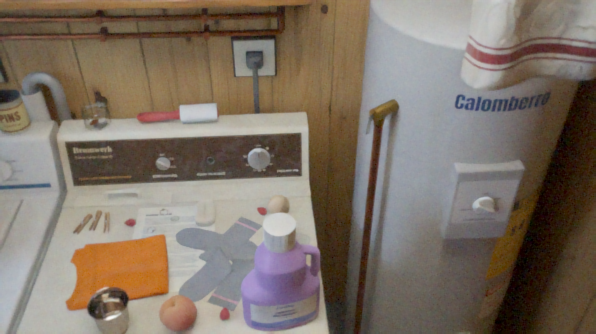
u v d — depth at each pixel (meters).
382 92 1.373
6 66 1.741
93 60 1.742
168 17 1.627
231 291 1.422
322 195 2.131
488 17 0.915
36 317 1.377
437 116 1.292
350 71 1.815
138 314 1.377
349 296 1.944
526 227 1.601
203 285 1.435
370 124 1.329
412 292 1.655
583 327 1.651
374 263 1.692
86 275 1.461
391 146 1.419
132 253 1.506
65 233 1.580
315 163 2.035
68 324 1.360
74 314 1.381
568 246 1.699
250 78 1.809
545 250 1.834
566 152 1.684
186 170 1.702
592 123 1.553
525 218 1.541
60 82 1.782
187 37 1.712
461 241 1.500
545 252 1.835
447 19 1.234
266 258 1.219
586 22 0.932
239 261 1.470
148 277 1.441
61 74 1.766
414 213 1.484
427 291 1.634
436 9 1.272
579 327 1.671
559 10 0.921
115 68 1.762
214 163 1.697
